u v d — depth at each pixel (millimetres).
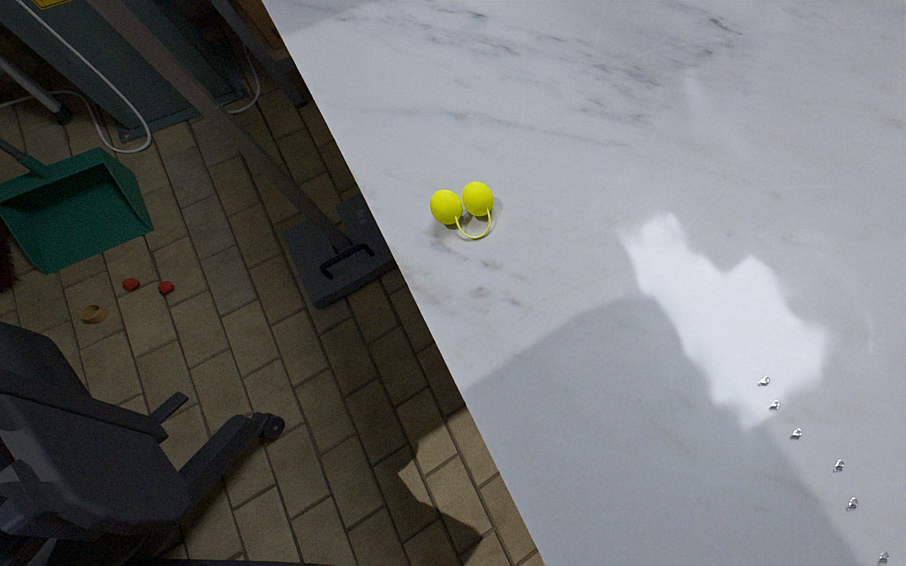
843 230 490
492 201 476
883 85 567
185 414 1215
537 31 587
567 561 372
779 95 557
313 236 1367
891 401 425
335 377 1264
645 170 512
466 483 1169
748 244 481
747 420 416
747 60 577
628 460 401
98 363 1258
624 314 450
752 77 567
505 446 403
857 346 443
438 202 456
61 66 1363
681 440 408
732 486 395
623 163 515
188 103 1552
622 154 519
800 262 475
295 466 1174
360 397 1240
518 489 391
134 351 1271
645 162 516
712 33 593
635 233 483
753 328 448
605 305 453
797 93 559
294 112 1582
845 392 427
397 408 1233
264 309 1328
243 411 1220
